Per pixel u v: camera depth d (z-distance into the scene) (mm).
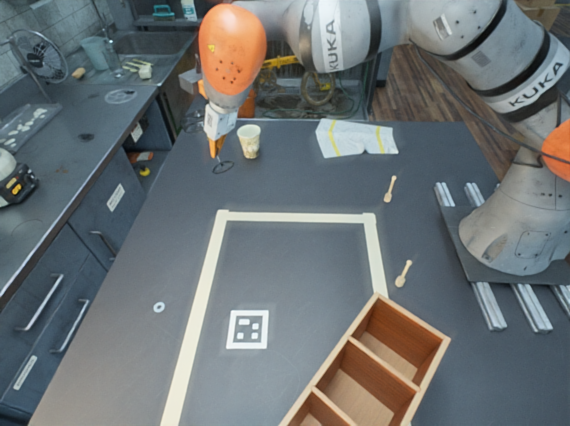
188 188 1180
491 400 695
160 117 1817
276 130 1437
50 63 1488
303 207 1102
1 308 870
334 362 618
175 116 1950
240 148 1347
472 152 1297
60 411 696
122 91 1665
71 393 719
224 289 889
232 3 626
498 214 829
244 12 560
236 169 1251
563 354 758
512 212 794
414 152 1305
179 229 1043
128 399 708
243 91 670
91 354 776
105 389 723
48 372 1050
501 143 2812
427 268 924
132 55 2021
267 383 724
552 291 869
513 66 528
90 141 1355
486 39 482
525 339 783
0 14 1485
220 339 794
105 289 897
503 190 816
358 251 970
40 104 1542
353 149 1325
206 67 618
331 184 1181
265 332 803
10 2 1519
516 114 610
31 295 973
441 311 834
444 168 1232
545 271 870
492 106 632
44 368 1033
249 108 2994
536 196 760
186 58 2084
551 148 617
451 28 479
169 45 2359
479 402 693
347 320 821
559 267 878
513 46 500
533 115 593
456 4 464
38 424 681
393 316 673
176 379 733
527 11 3365
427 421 670
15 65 1561
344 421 526
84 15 2018
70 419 686
